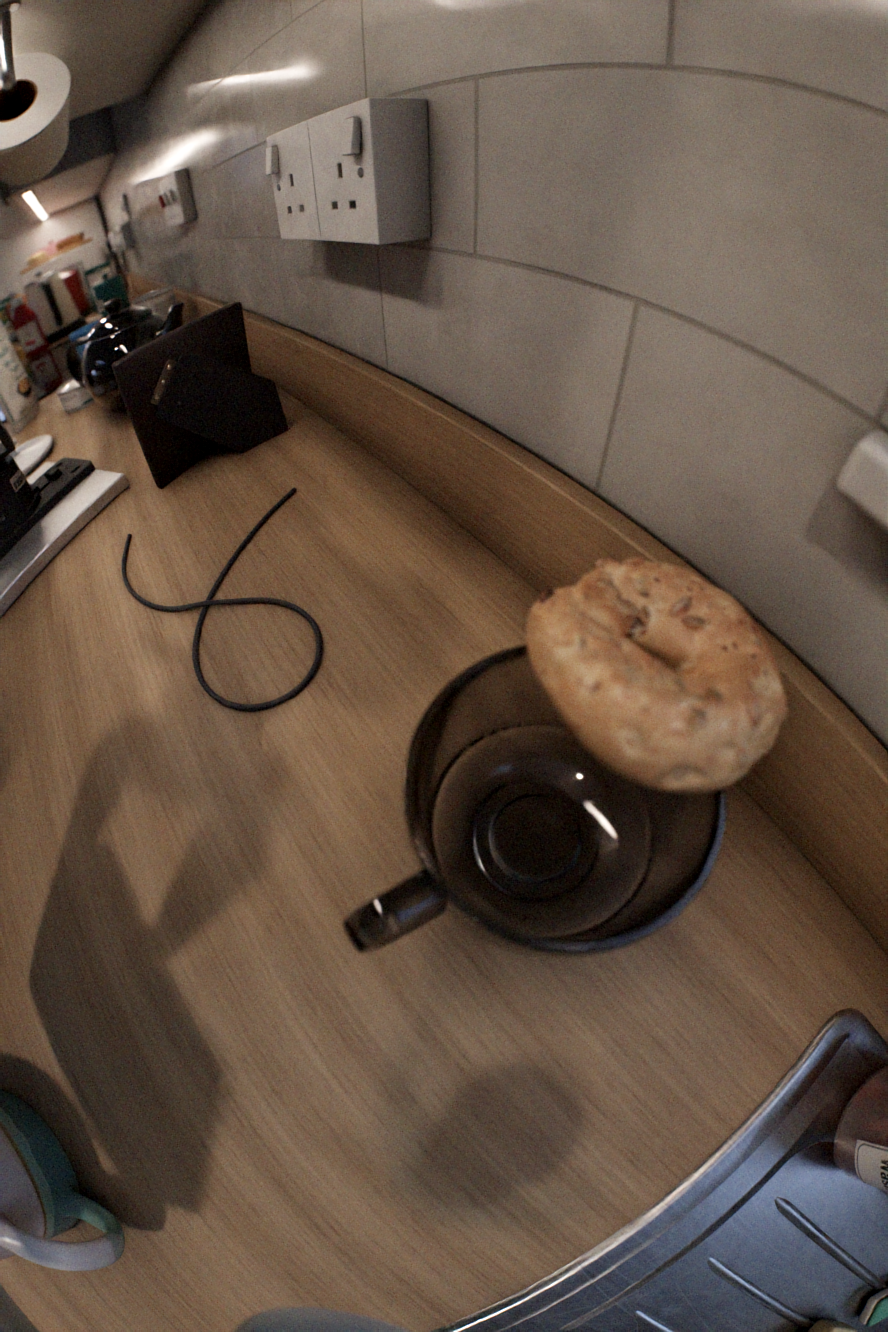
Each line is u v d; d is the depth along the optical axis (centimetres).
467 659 27.2
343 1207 12.2
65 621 29.7
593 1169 13.1
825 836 18.3
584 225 13.5
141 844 21.3
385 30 9.4
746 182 7.9
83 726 24.9
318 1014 17.4
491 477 27.0
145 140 38.5
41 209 74.3
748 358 12.4
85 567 32.8
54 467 36.9
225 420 37.0
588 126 9.8
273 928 19.4
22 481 32.4
